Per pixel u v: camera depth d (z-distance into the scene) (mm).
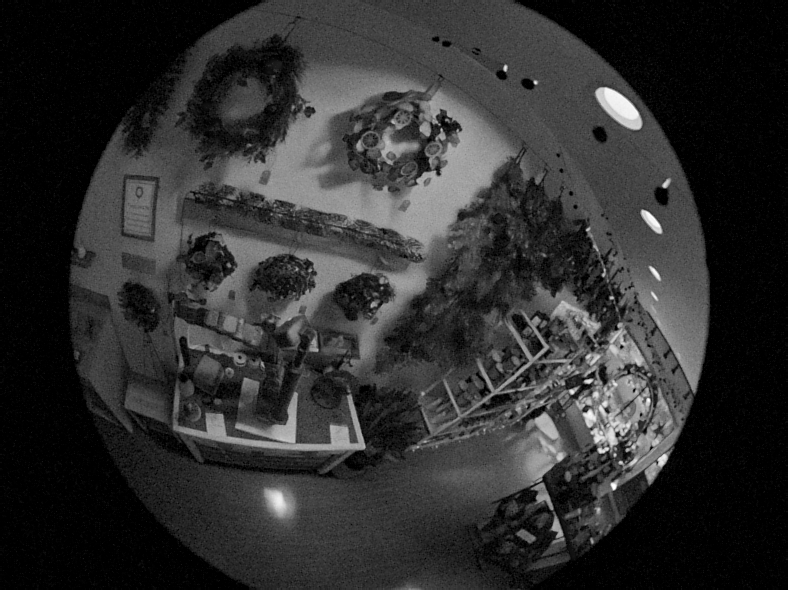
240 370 1210
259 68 460
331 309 1282
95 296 656
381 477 1803
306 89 605
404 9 383
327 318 1315
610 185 825
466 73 660
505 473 2274
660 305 1504
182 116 423
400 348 1427
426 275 1303
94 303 662
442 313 1412
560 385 2519
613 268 1942
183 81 373
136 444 842
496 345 2024
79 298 568
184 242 805
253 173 753
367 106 658
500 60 507
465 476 2096
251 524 996
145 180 542
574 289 1881
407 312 1445
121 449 697
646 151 320
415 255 1126
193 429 816
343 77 608
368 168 766
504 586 935
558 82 410
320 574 868
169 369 1223
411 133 764
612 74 185
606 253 1652
